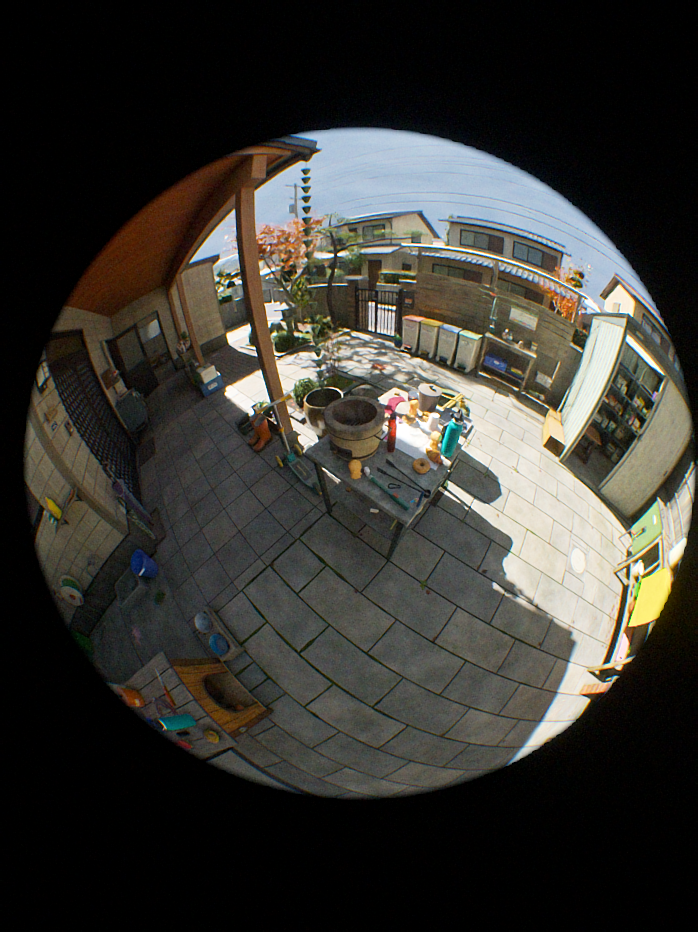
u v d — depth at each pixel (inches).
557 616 35.07
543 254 150.75
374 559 55.50
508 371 108.95
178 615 38.39
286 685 31.19
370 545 58.24
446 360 135.69
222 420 98.44
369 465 42.15
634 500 42.04
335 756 14.56
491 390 115.75
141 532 48.14
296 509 65.84
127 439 78.88
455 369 132.31
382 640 40.85
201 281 127.59
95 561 25.50
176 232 24.59
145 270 39.91
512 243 181.01
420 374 124.06
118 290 34.13
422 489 37.75
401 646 39.47
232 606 44.37
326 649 39.20
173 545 53.90
